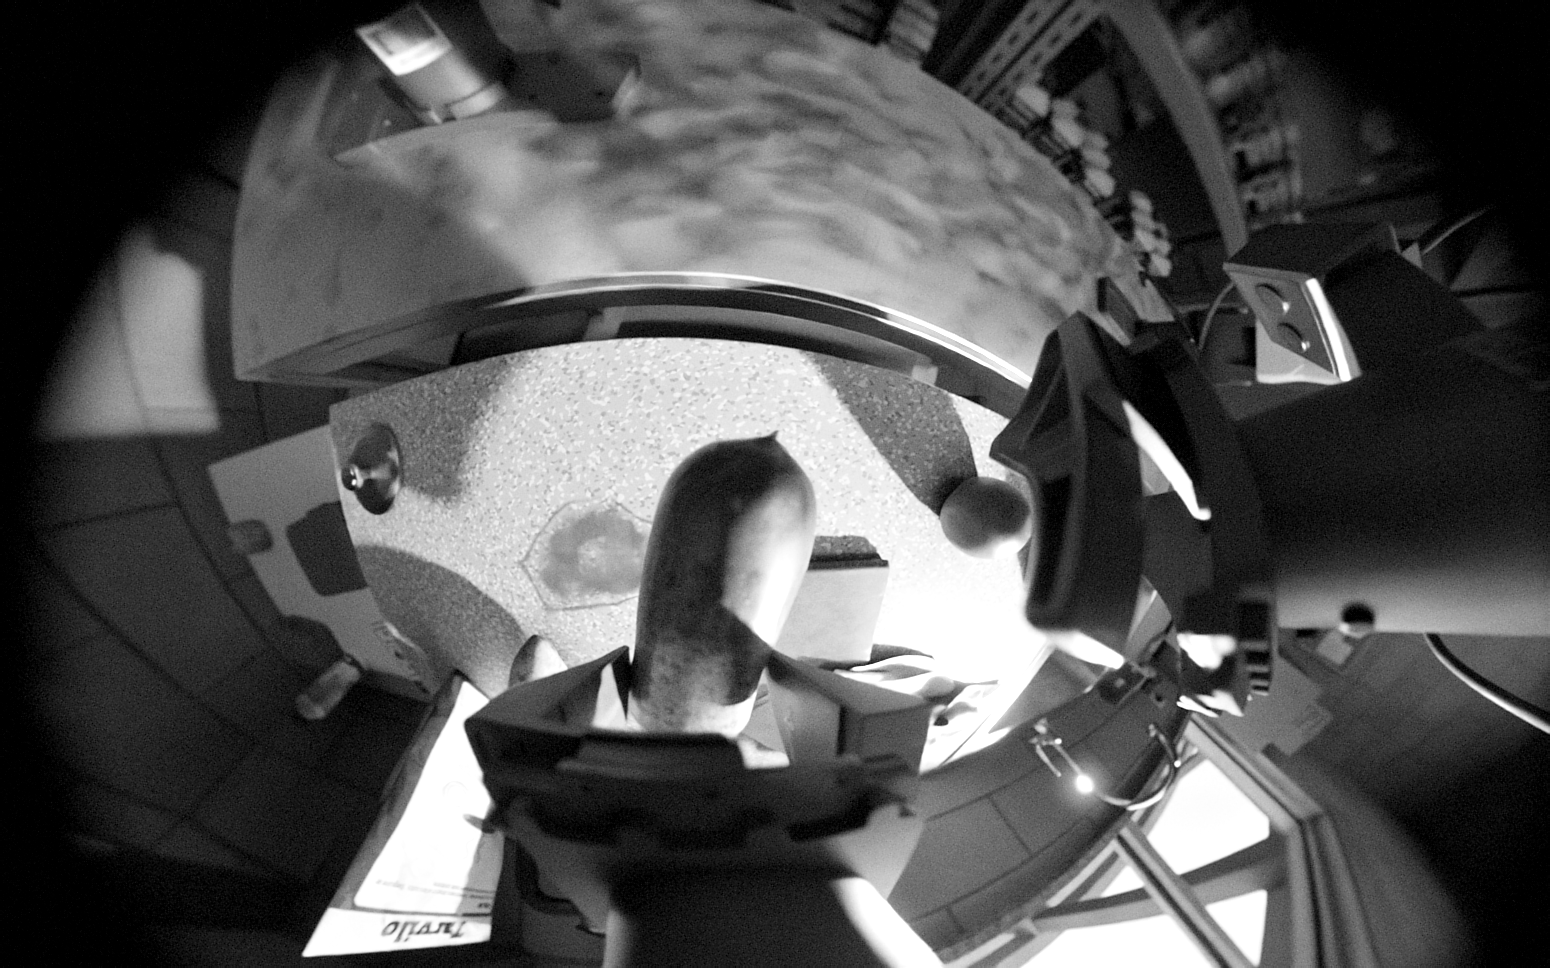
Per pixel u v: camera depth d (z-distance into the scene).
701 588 0.085
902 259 0.088
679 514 0.078
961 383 0.961
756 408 0.134
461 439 0.082
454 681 0.133
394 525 0.077
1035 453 0.079
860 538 0.189
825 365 0.129
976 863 0.298
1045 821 0.363
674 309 0.447
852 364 0.131
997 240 0.074
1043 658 0.358
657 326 0.464
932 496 0.186
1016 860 0.287
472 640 0.140
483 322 0.059
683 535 0.080
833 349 0.615
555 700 0.052
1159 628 0.718
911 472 0.174
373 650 0.182
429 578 0.107
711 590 0.085
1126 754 0.503
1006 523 0.151
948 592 0.234
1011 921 0.150
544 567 0.141
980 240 0.075
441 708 0.106
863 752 0.066
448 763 0.084
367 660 0.177
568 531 0.136
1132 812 0.293
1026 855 0.293
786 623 0.196
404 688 0.240
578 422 0.109
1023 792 0.448
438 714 0.100
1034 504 0.051
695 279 0.082
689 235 0.057
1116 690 0.585
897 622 0.234
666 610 0.088
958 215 0.060
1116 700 0.575
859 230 0.071
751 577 0.086
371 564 0.074
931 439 0.166
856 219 0.065
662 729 0.104
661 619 0.089
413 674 0.243
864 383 0.139
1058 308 0.113
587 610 0.162
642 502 0.143
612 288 0.076
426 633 0.119
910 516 0.190
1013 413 1.079
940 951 0.125
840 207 0.057
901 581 0.215
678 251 0.063
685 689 0.098
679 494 0.077
